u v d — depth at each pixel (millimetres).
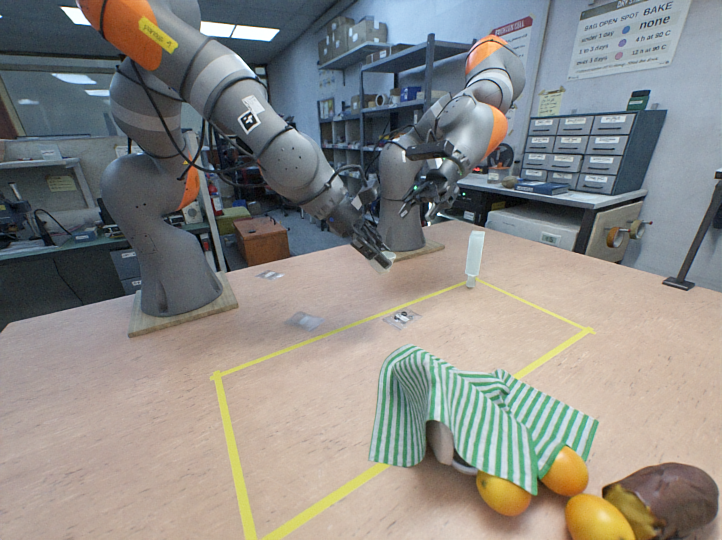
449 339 754
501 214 1647
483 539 386
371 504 428
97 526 417
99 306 980
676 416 534
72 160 1667
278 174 551
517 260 1177
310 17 3743
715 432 504
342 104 3702
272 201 6272
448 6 2161
